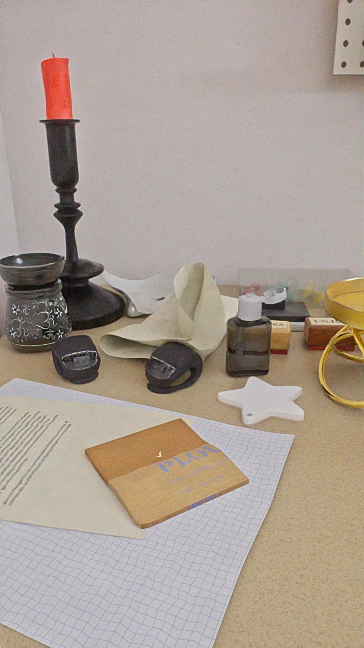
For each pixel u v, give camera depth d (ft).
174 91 2.361
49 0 2.243
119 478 1.110
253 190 2.512
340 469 1.165
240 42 2.279
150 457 1.182
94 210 2.573
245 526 0.992
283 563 0.911
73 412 1.414
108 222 2.593
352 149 2.428
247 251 2.624
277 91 2.347
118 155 2.472
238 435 1.299
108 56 2.316
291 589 0.859
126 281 2.501
